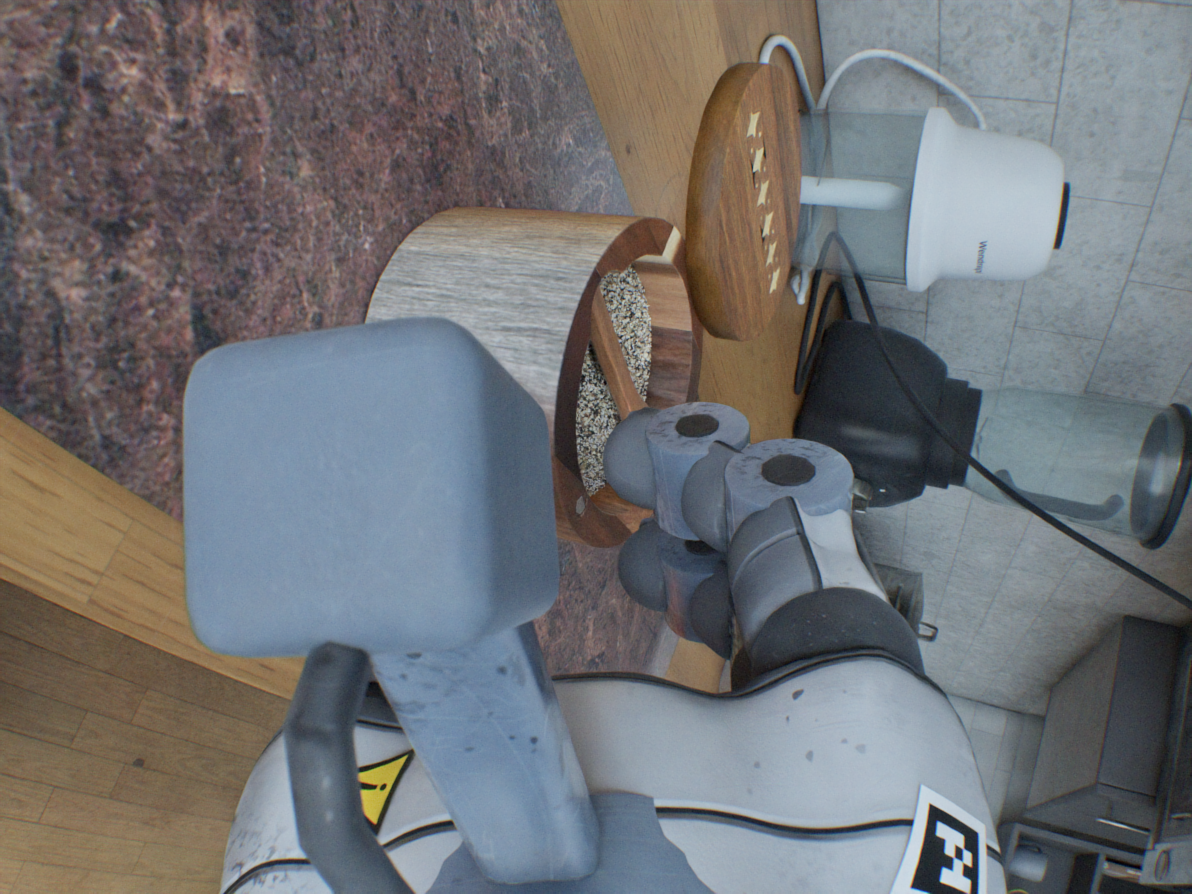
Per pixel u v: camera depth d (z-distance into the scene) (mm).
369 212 208
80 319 141
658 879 69
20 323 130
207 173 160
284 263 186
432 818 79
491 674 53
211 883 1297
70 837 1015
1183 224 587
